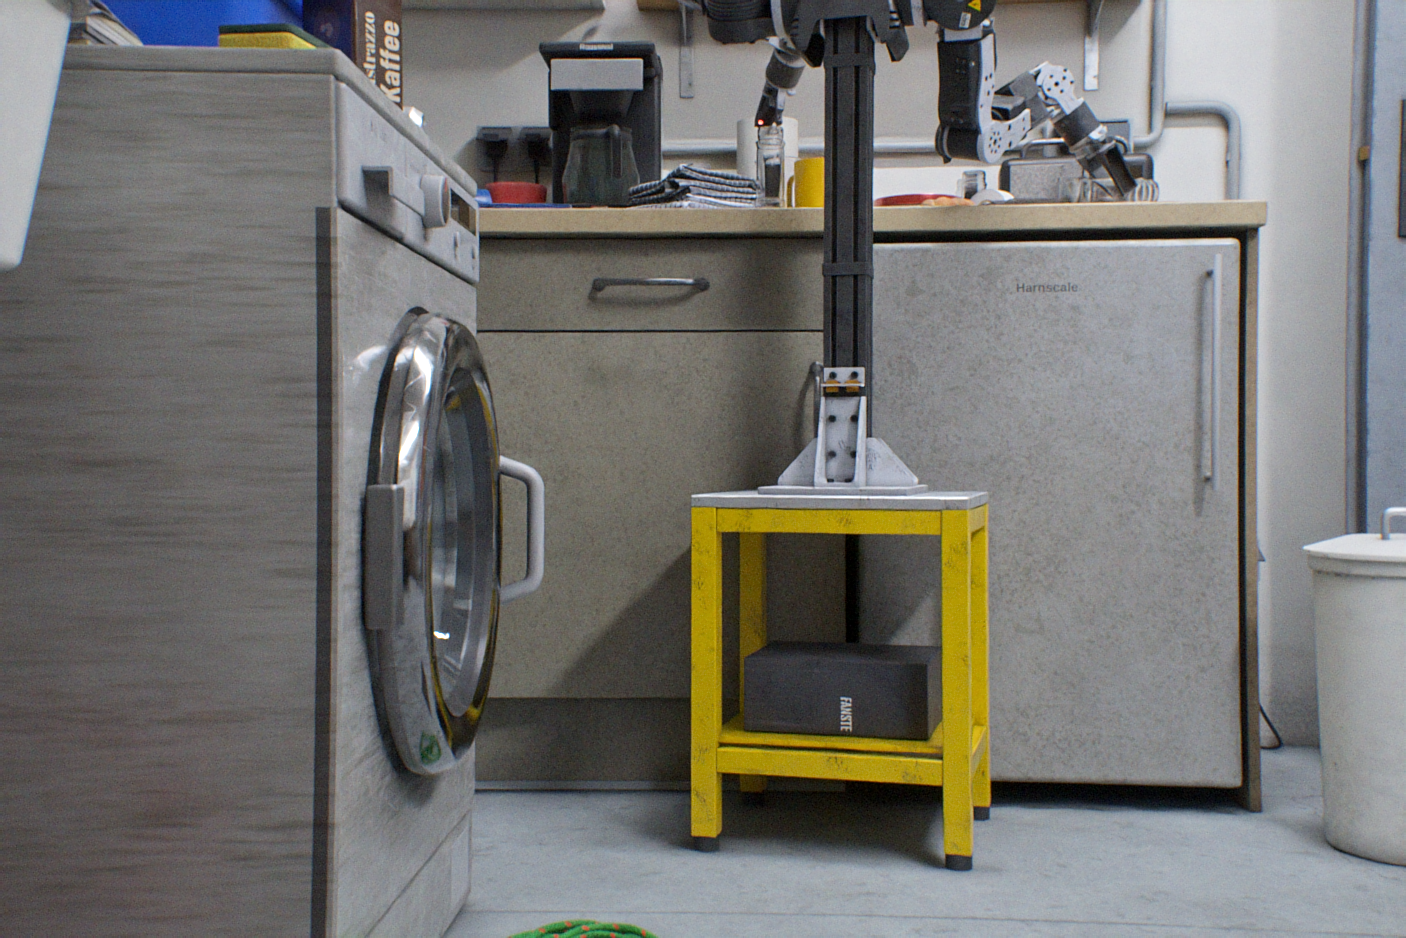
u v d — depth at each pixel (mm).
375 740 1387
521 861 2070
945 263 2377
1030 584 2373
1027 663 2373
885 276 2380
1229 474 2361
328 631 1272
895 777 2047
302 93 1272
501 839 2186
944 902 1890
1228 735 2362
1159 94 2933
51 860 1280
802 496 2077
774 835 2203
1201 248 2363
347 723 1293
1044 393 2371
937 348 2377
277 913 1274
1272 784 2595
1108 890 1955
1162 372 2365
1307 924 1843
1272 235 2951
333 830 1272
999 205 2375
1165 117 2958
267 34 1325
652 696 2434
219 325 1275
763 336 2427
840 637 2423
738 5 2227
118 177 1278
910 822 2286
